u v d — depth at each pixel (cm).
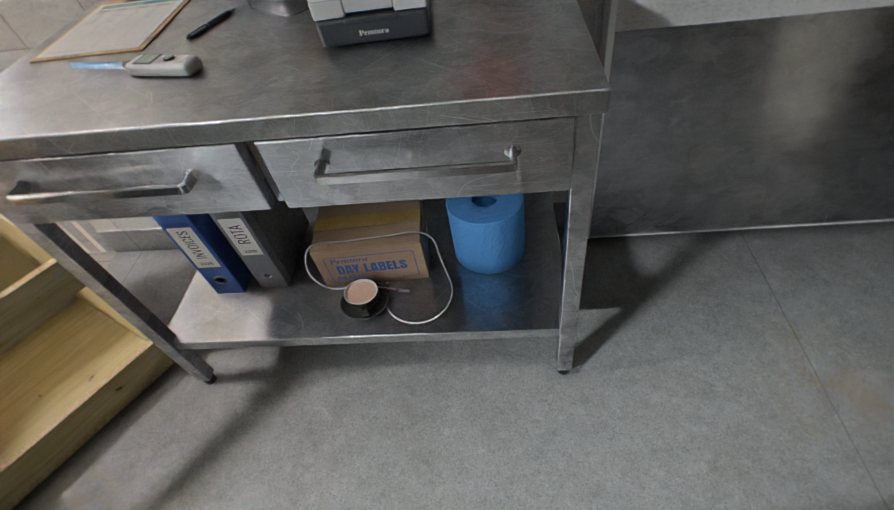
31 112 77.1
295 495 117.2
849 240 151.5
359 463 120.8
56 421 125.0
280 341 122.0
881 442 111.1
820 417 116.3
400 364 138.8
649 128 127.2
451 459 119.1
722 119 124.6
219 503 117.9
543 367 133.3
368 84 71.5
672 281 148.2
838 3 102.7
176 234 115.6
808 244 152.2
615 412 122.6
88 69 86.4
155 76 81.4
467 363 136.7
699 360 129.7
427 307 123.1
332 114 67.6
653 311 141.7
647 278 150.0
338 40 79.0
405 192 78.8
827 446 111.8
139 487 122.6
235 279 128.9
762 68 113.9
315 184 77.9
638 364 130.8
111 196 75.2
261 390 137.9
